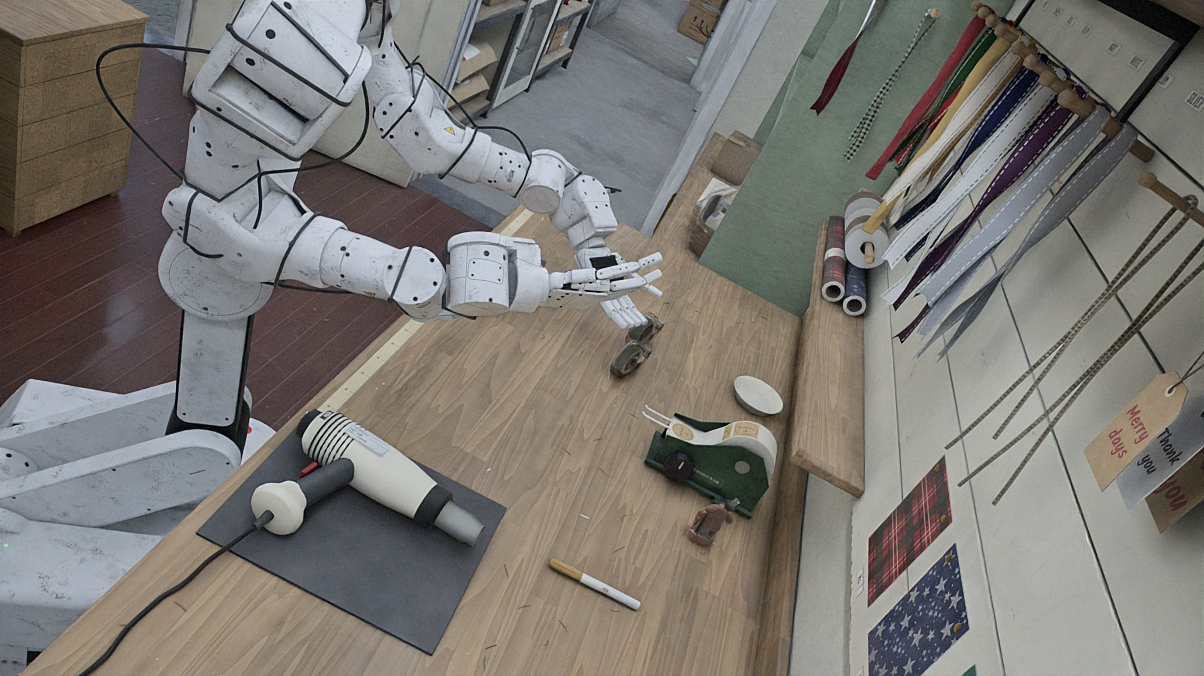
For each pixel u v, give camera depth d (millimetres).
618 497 1336
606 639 1112
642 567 1239
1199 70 835
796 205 2104
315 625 964
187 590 935
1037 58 1010
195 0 3674
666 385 1641
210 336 1360
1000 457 822
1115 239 825
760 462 1369
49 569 1426
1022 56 1107
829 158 2031
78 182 2660
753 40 3117
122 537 1524
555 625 1097
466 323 1536
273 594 973
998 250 1102
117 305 2494
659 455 1417
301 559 1018
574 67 6084
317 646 945
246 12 875
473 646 1025
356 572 1035
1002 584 710
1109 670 546
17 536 1447
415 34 3363
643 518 1322
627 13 8086
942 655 741
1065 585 631
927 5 1828
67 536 1483
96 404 1582
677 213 2491
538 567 1161
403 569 1066
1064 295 867
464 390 1389
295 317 2771
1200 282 662
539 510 1246
